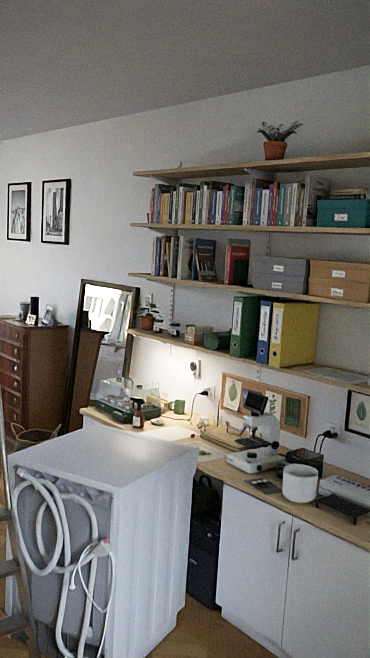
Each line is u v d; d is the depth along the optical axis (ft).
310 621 8.547
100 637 8.390
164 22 8.234
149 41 9.054
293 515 8.728
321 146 10.321
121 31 8.691
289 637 8.856
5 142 19.575
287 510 8.662
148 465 8.841
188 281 11.700
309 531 8.487
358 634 7.949
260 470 9.796
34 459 8.805
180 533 9.600
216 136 12.233
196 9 7.711
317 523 8.268
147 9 7.808
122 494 8.007
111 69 10.670
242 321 10.576
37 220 18.165
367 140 9.651
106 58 10.036
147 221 14.084
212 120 12.299
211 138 12.345
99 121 15.407
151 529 8.786
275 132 11.069
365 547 7.708
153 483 8.676
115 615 8.221
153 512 8.777
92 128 15.667
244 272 11.121
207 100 12.383
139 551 8.581
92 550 8.098
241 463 9.868
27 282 18.845
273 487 9.251
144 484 8.463
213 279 11.678
